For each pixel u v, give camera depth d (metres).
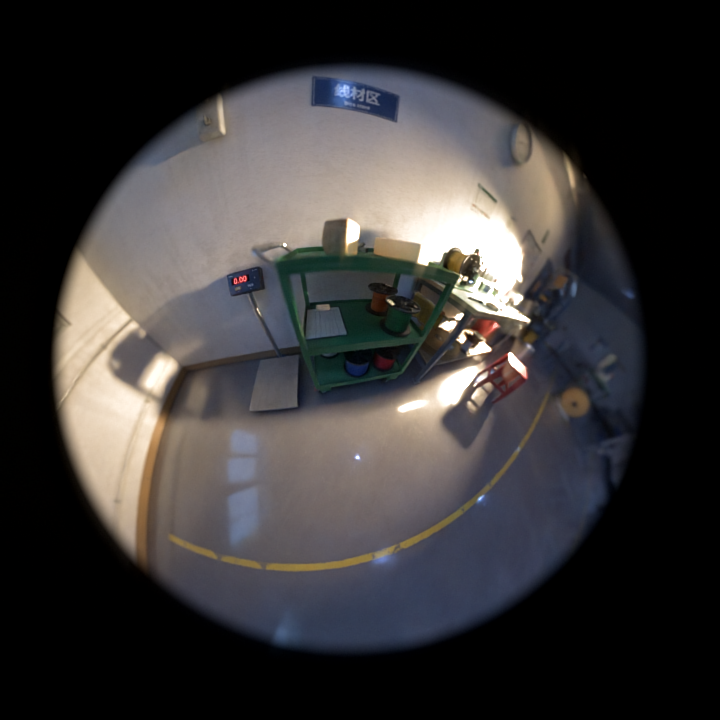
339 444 0.760
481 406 0.925
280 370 0.998
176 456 0.439
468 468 0.599
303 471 0.628
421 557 0.254
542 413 0.756
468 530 0.303
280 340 1.079
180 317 0.565
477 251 0.529
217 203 0.232
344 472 0.646
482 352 1.116
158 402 0.538
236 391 0.923
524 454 0.535
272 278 0.663
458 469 0.609
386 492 0.565
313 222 0.477
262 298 0.743
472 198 0.335
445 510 0.439
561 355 1.714
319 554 0.295
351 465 0.676
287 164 0.212
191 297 0.518
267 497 0.484
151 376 0.505
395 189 0.370
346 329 0.654
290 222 0.447
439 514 0.430
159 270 0.278
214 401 0.827
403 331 0.653
